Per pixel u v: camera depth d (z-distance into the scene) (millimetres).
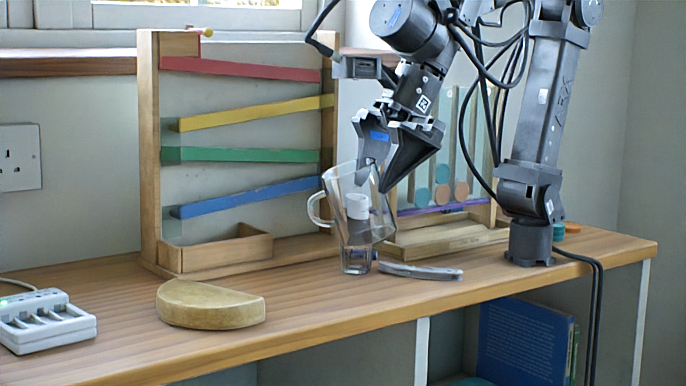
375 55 1477
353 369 1223
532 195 1189
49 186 1194
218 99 1206
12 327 920
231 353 920
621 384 1453
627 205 2015
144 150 1148
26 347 877
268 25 1634
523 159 1212
